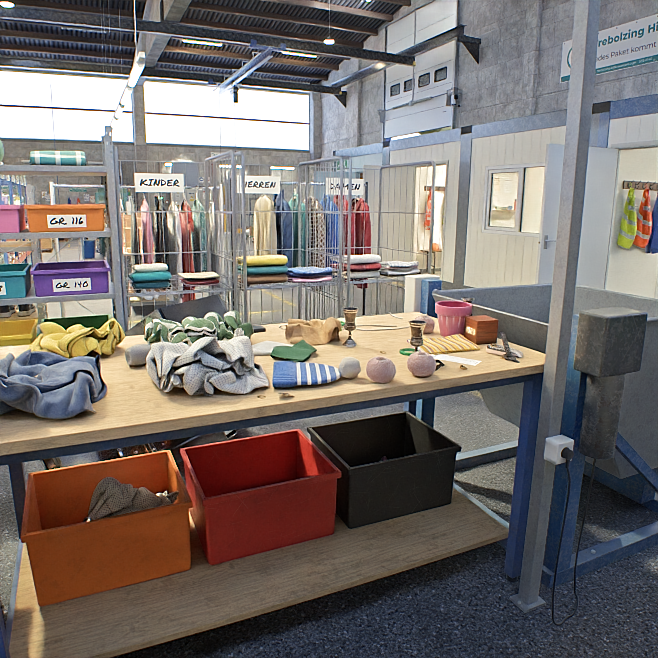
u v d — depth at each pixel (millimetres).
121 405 1363
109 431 1227
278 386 1490
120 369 1657
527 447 1885
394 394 1538
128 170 24763
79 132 23701
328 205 4705
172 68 24630
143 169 24611
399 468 2050
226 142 26456
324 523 1961
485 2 16181
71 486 1936
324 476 1905
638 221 6547
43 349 1802
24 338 3011
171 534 1722
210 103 25770
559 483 1918
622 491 2517
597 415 1748
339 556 1867
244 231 3405
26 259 9348
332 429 2356
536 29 14314
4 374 1353
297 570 1792
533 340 2063
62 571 1594
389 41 21104
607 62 12622
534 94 14694
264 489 1815
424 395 1647
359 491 1999
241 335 1657
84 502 1966
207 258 4122
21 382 1276
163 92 24805
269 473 2264
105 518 1617
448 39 16863
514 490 1955
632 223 6432
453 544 1938
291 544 1922
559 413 1735
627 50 12116
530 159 7185
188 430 1358
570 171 1572
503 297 2748
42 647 1440
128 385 1513
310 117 27783
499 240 7864
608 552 2090
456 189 8661
